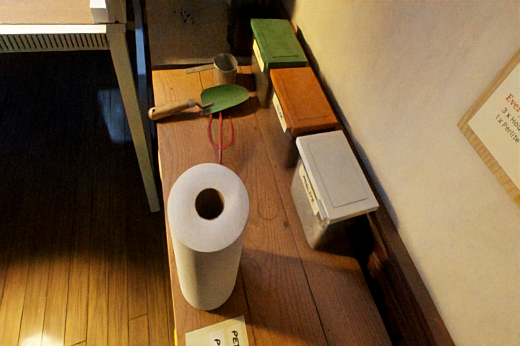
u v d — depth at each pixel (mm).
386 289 613
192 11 1064
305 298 600
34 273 1219
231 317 550
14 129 1549
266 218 679
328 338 569
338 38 707
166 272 1339
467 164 434
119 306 1225
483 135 398
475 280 443
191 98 779
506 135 370
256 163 758
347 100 701
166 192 657
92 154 1573
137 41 1799
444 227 484
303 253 653
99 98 1785
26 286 1192
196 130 771
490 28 382
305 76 740
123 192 1497
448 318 498
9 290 1169
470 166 430
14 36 688
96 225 1379
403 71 528
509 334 405
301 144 612
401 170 561
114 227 1394
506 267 398
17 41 695
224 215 400
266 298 583
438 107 469
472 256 443
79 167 1516
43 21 719
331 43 738
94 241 1339
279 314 572
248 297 576
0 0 725
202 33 1006
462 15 415
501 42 372
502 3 366
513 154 365
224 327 538
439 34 452
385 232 587
